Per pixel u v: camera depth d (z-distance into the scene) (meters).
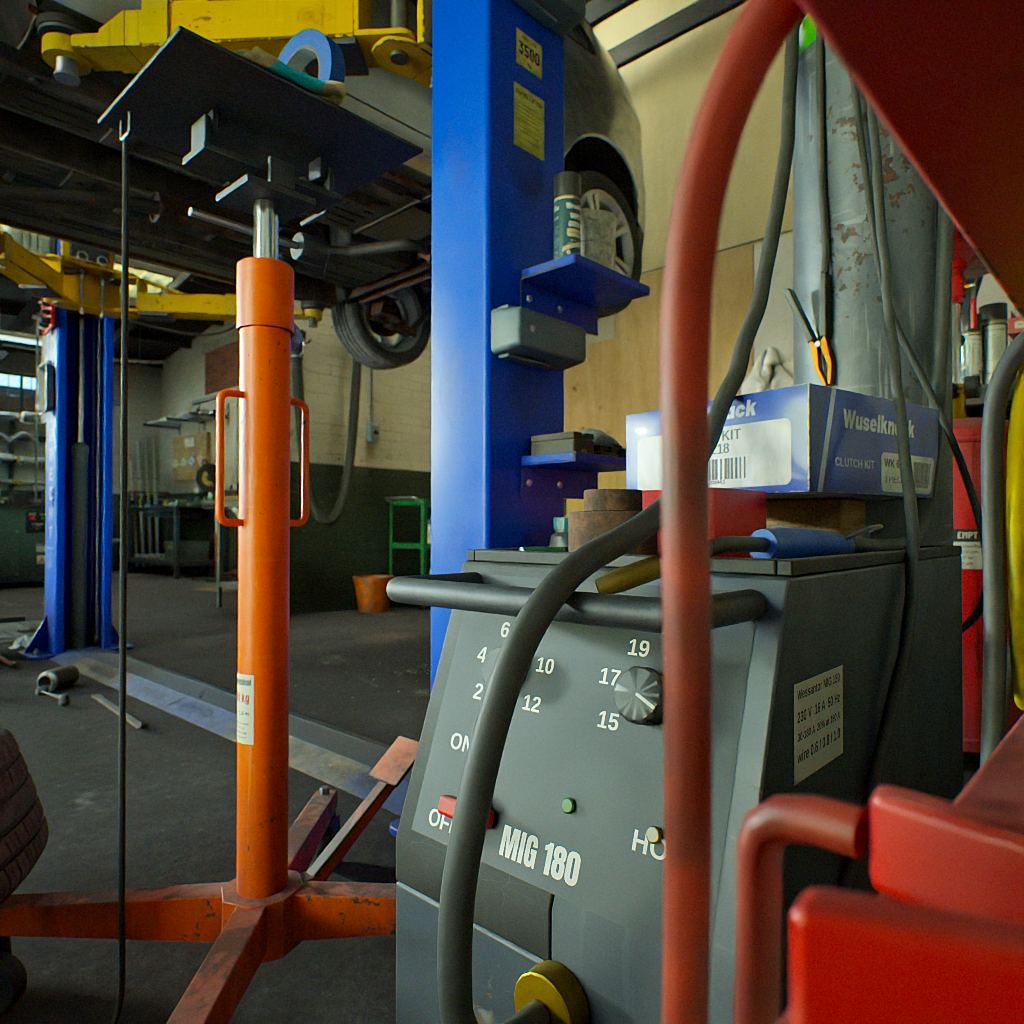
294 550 5.177
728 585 0.520
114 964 1.044
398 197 2.630
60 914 0.929
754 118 4.420
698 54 4.687
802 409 0.750
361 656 3.525
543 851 0.545
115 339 9.224
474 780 0.417
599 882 0.507
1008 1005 0.097
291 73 0.842
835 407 0.773
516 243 1.519
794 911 0.110
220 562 5.716
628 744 0.529
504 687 0.429
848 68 0.142
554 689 0.590
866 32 0.131
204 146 0.875
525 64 1.544
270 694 0.934
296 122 0.931
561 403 1.627
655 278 4.872
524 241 1.538
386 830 1.506
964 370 1.918
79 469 3.610
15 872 0.900
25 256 3.032
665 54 4.857
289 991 0.984
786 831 0.168
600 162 3.217
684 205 0.153
